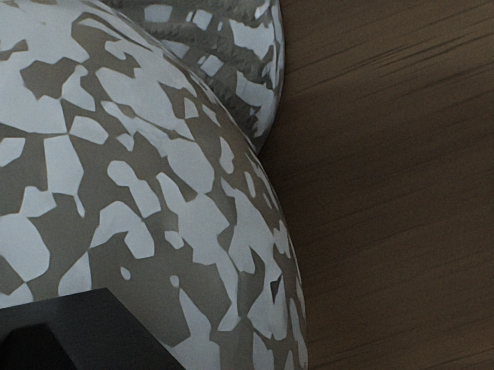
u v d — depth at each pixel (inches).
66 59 3.72
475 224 7.45
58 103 3.58
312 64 6.70
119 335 2.81
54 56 3.69
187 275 3.69
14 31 3.68
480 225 7.46
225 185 4.00
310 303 7.90
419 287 7.80
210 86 6.40
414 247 7.58
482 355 8.21
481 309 7.93
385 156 7.12
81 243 3.44
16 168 3.40
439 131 6.99
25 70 3.59
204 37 6.21
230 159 4.12
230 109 6.55
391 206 7.36
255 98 6.59
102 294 3.12
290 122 6.96
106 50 3.89
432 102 6.86
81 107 3.63
